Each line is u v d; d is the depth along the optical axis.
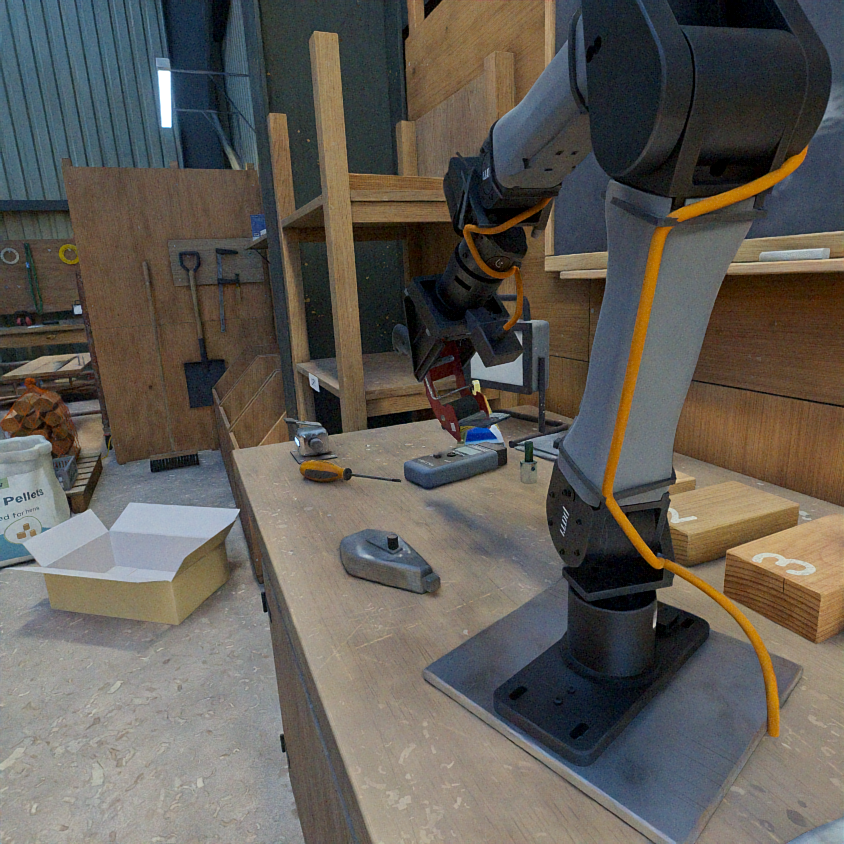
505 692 0.392
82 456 3.815
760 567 0.487
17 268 6.362
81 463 3.684
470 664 0.437
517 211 0.536
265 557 0.703
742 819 0.315
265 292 4.131
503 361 0.602
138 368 3.908
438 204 1.196
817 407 0.716
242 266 4.018
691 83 0.242
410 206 1.173
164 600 2.049
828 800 0.323
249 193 3.957
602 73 0.281
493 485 0.827
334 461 0.975
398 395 1.240
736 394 0.819
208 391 4.069
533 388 1.020
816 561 0.487
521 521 0.703
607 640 0.388
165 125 5.152
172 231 3.820
